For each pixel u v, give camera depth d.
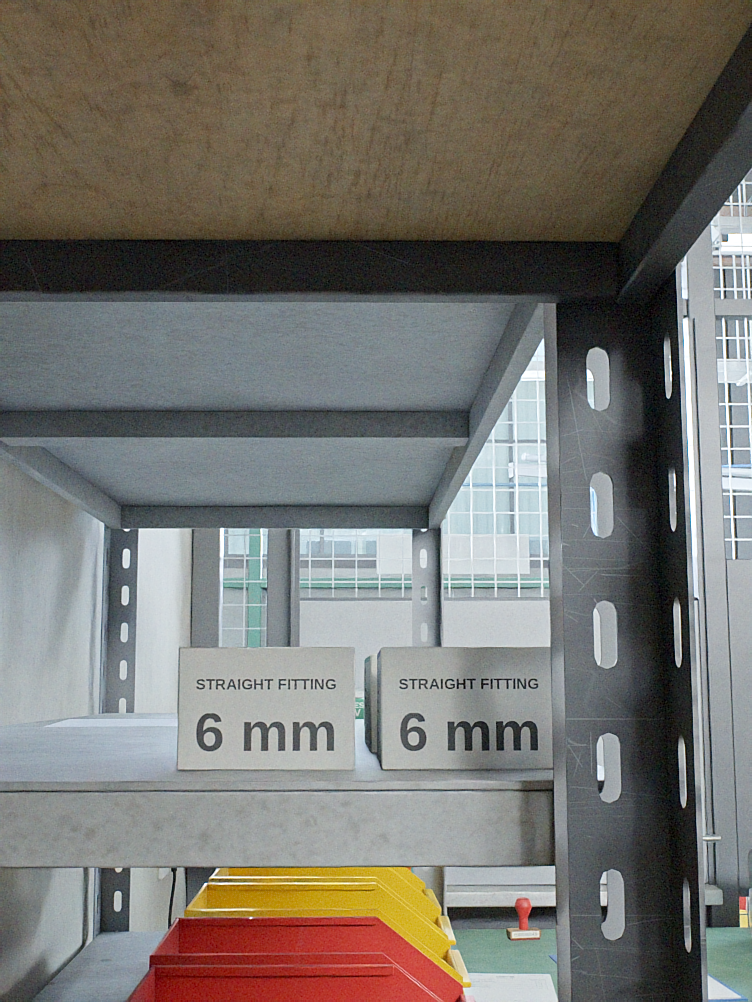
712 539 2.690
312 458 1.342
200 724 0.565
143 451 1.299
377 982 0.868
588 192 0.439
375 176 0.425
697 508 2.665
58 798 0.500
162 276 0.482
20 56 0.342
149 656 2.118
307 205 0.451
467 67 0.349
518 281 0.484
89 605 1.634
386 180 0.428
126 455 1.322
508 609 2.636
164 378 0.989
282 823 0.501
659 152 0.406
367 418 1.108
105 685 1.668
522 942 2.336
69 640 1.518
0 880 1.217
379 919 1.051
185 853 0.498
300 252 0.484
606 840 0.467
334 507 1.701
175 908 2.425
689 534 0.446
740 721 2.637
